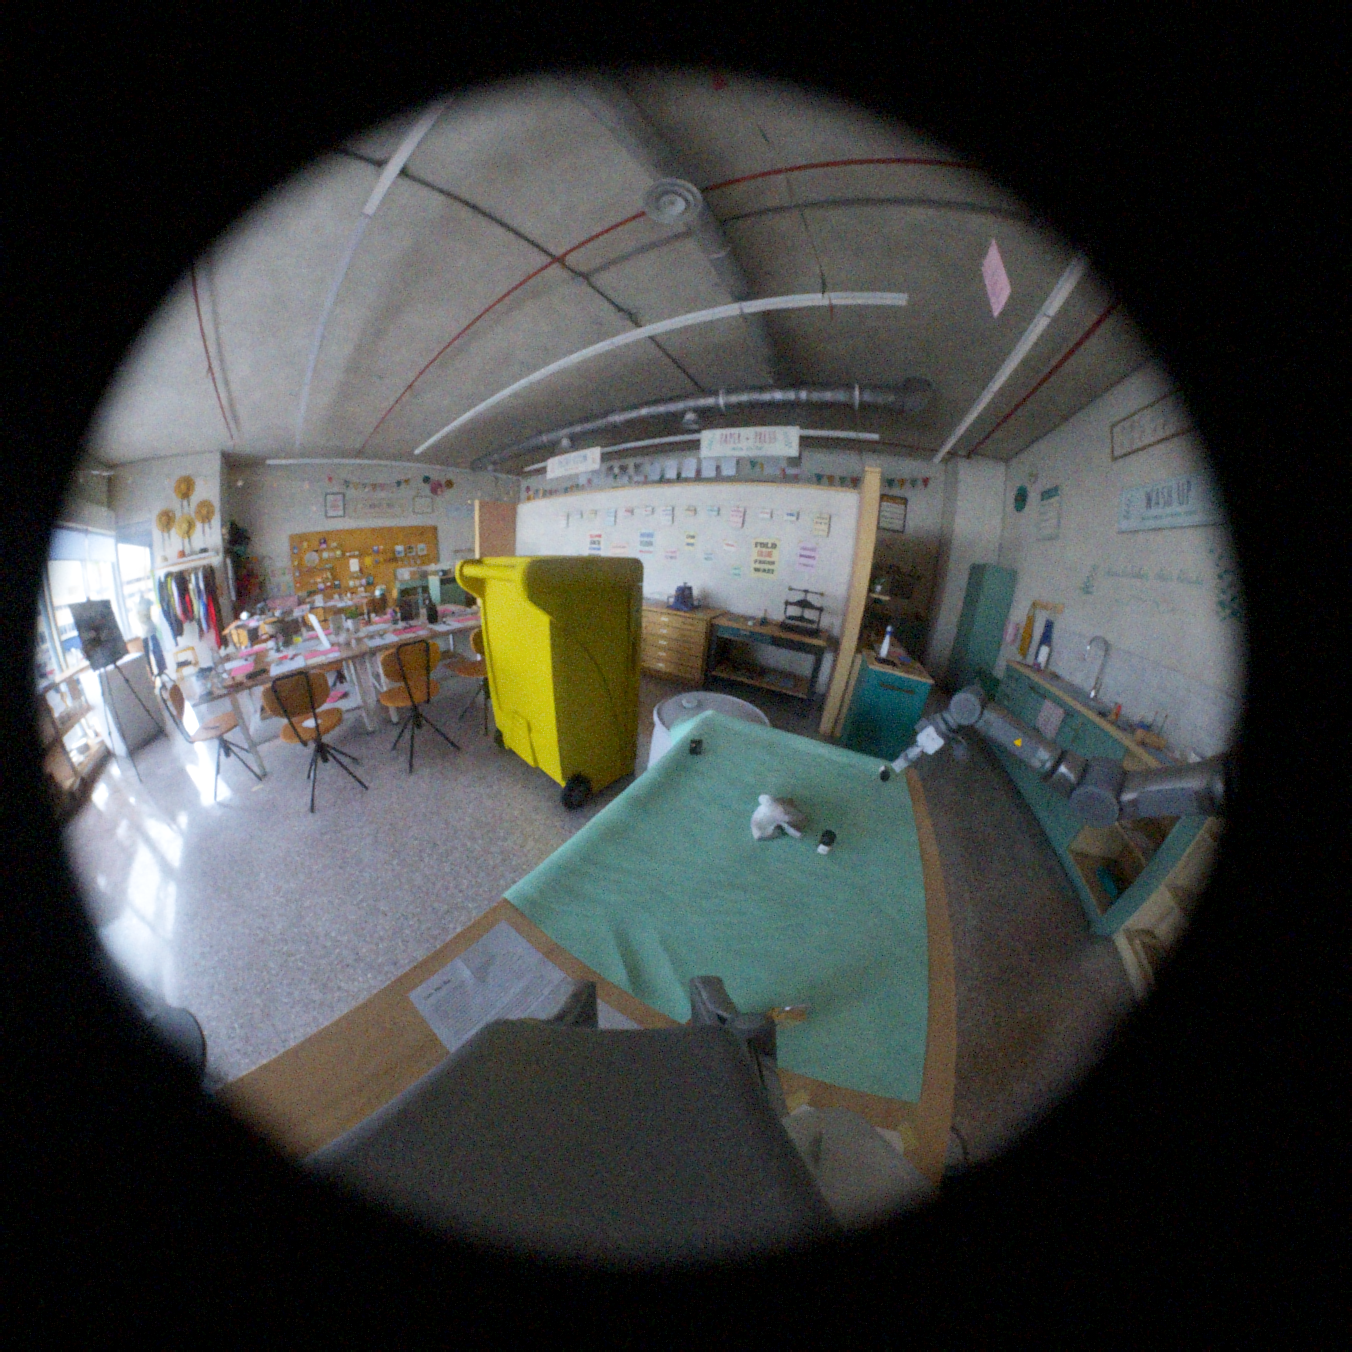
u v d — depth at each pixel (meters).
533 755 1.681
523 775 1.887
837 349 1.937
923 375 1.795
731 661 3.427
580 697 1.527
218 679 0.916
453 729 2.285
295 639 1.822
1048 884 0.767
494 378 2.916
